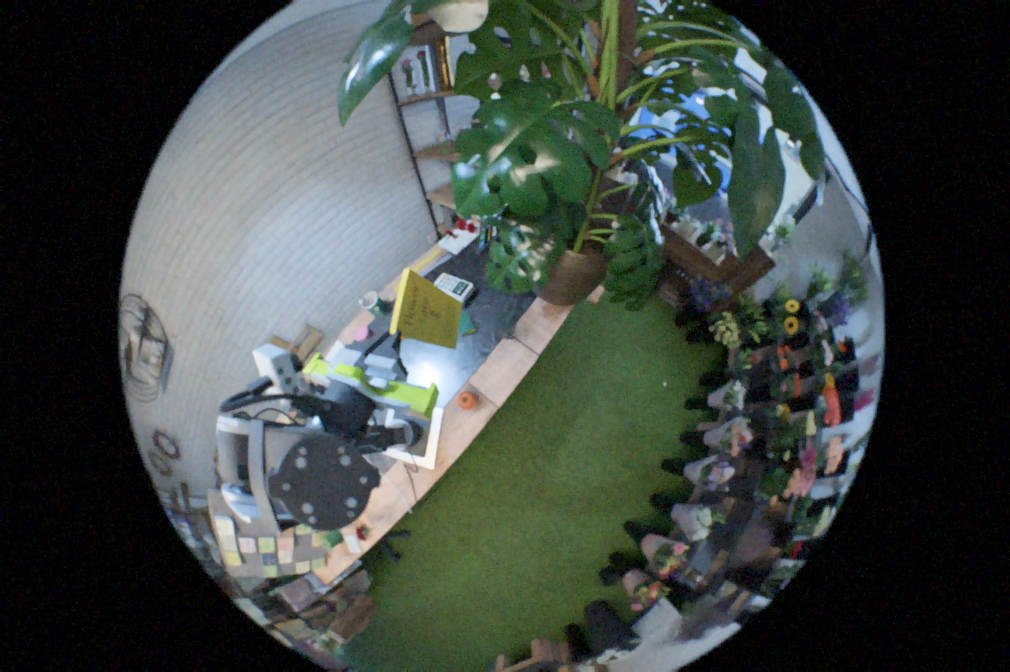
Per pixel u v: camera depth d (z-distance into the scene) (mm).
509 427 1365
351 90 90
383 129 756
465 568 845
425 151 969
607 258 488
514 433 1345
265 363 72
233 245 413
